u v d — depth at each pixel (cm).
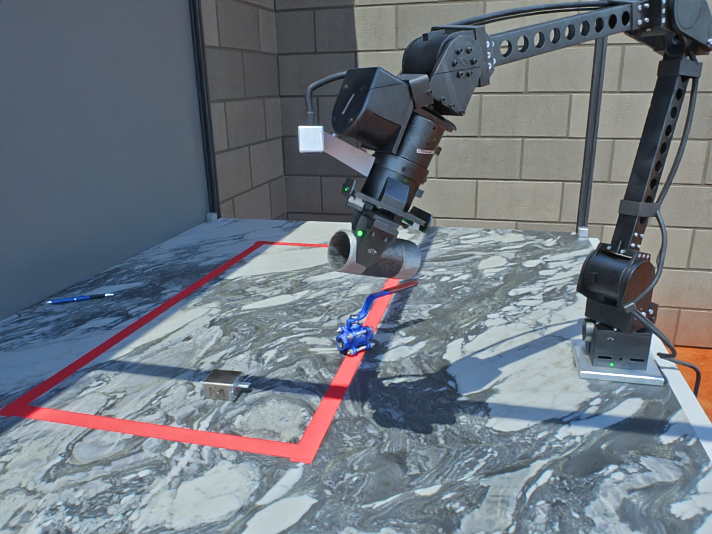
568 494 63.9
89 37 136.0
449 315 114.3
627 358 88.1
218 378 85.5
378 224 53.6
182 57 177.2
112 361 97.6
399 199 55.1
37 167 123.0
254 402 84.2
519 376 90.1
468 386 87.5
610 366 89.2
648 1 71.1
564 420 78.0
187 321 113.9
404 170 56.7
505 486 65.5
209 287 133.1
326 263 149.2
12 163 116.4
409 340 103.6
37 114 122.0
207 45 207.2
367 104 52.0
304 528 59.9
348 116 53.7
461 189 270.3
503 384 87.8
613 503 62.2
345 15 257.6
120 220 152.5
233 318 115.0
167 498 64.6
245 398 85.4
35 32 119.7
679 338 267.2
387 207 55.0
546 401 82.8
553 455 70.7
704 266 254.0
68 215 133.3
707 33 75.3
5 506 63.3
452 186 270.9
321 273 141.4
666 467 67.8
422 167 57.6
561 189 259.1
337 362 96.0
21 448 73.9
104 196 145.5
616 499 62.8
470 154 264.0
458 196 271.7
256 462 70.7
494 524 59.8
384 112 53.2
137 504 63.6
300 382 89.7
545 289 127.4
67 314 118.6
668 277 259.5
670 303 263.1
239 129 237.3
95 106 139.9
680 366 250.7
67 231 133.3
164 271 145.4
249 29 240.1
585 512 61.1
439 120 57.6
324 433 76.4
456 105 56.6
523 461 69.8
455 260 149.5
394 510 62.2
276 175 280.5
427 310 117.1
